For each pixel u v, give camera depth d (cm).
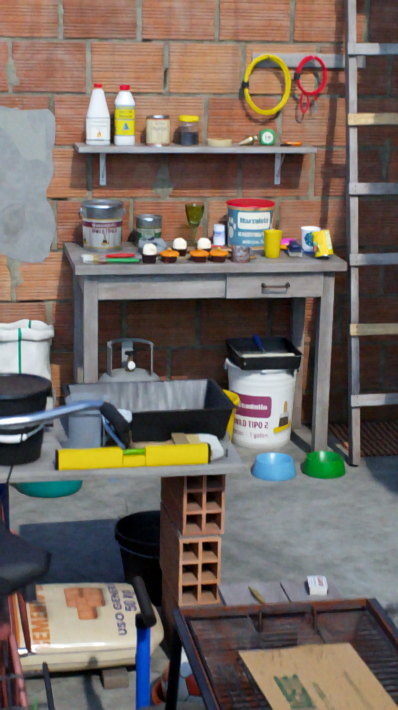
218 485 377.2
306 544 483.0
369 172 597.9
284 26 575.2
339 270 548.4
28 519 500.6
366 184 562.6
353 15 564.6
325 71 577.0
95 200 569.4
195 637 238.3
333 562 467.8
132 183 580.8
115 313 594.1
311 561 468.2
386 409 628.1
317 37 579.1
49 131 568.5
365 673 225.9
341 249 604.8
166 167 581.3
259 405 578.2
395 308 616.4
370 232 605.2
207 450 362.8
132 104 559.6
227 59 574.6
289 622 245.2
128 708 368.5
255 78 578.6
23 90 563.0
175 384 405.3
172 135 578.9
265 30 574.6
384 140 595.5
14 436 354.0
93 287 536.5
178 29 567.9
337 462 551.3
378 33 583.1
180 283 543.1
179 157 581.5
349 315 566.0
